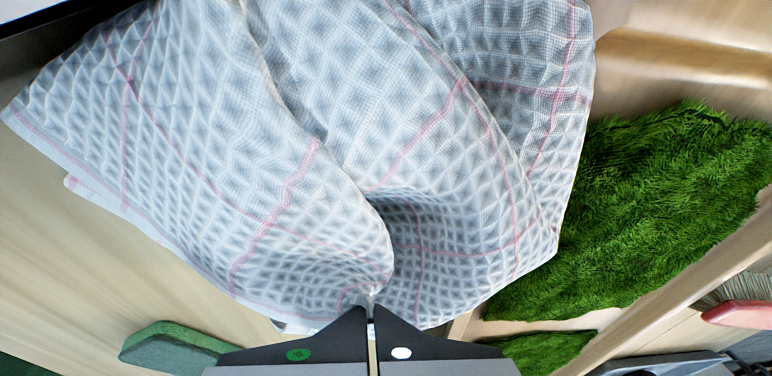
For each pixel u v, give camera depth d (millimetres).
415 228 129
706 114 132
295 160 70
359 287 115
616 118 131
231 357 73
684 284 259
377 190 97
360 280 119
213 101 64
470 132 78
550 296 241
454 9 88
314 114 71
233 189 79
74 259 155
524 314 263
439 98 71
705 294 258
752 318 275
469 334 294
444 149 79
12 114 94
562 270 214
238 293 122
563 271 216
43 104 90
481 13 86
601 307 272
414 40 66
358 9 61
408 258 144
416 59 67
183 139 75
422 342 88
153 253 160
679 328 397
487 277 122
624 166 149
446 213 105
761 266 286
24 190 123
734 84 128
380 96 68
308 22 61
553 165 118
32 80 89
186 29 57
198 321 216
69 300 178
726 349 2750
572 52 87
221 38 55
